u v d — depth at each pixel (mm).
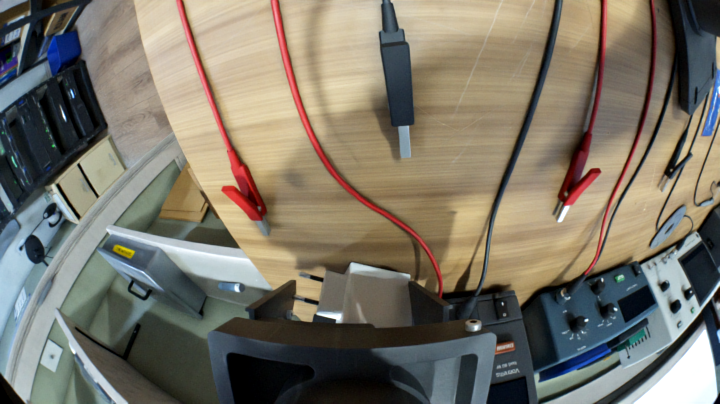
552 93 84
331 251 164
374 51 85
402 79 77
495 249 152
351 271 160
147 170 740
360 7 75
